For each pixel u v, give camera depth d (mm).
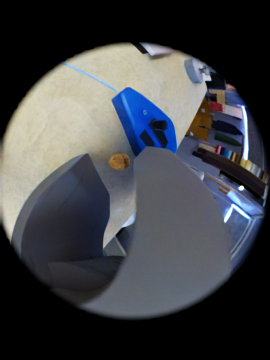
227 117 991
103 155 90
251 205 386
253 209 358
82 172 50
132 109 59
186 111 130
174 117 120
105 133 79
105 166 97
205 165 992
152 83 68
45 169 57
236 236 503
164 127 69
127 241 1770
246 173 470
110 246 1339
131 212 176
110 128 79
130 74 51
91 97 51
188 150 1242
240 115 613
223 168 742
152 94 79
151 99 83
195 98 125
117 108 64
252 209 379
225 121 1045
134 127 71
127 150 104
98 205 68
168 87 81
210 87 500
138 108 61
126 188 134
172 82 77
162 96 87
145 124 74
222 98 854
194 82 87
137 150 94
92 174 65
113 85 53
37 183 55
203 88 121
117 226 173
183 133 157
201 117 956
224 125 1042
